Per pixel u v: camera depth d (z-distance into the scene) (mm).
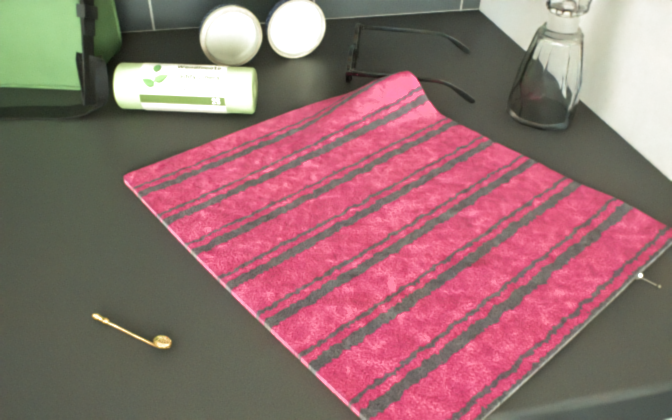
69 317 416
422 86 690
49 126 612
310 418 357
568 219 499
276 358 391
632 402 379
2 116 622
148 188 525
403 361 385
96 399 366
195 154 568
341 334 402
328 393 371
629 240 479
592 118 637
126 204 514
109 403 364
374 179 540
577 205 513
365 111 610
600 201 515
